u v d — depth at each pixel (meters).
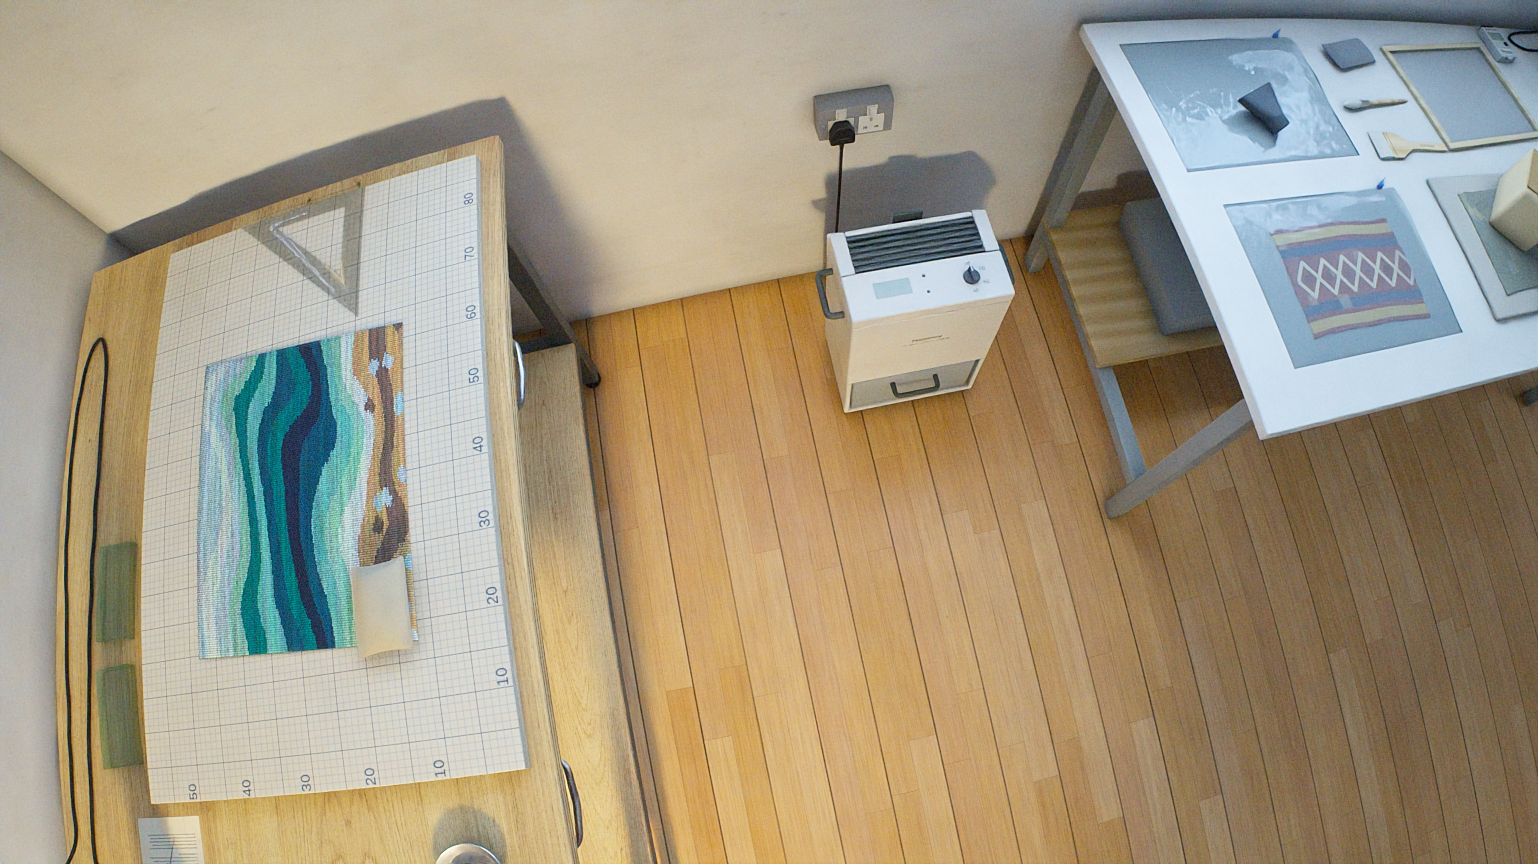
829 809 1.654
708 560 1.828
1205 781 1.626
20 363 0.975
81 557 0.986
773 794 1.668
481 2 1.040
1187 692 1.690
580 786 1.443
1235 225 1.143
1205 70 1.244
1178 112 1.213
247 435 1.006
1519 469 1.802
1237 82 1.235
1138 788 1.632
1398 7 1.290
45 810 0.853
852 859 1.619
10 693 0.849
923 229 1.503
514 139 1.344
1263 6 1.289
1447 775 1.576
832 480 1.873
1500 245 1.113
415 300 1.059
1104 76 1.260
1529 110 1.231
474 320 1.044
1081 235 1.803
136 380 1.073
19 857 0.776
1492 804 1.540
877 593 1.792
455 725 0.886
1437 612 1.702
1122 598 1.763
